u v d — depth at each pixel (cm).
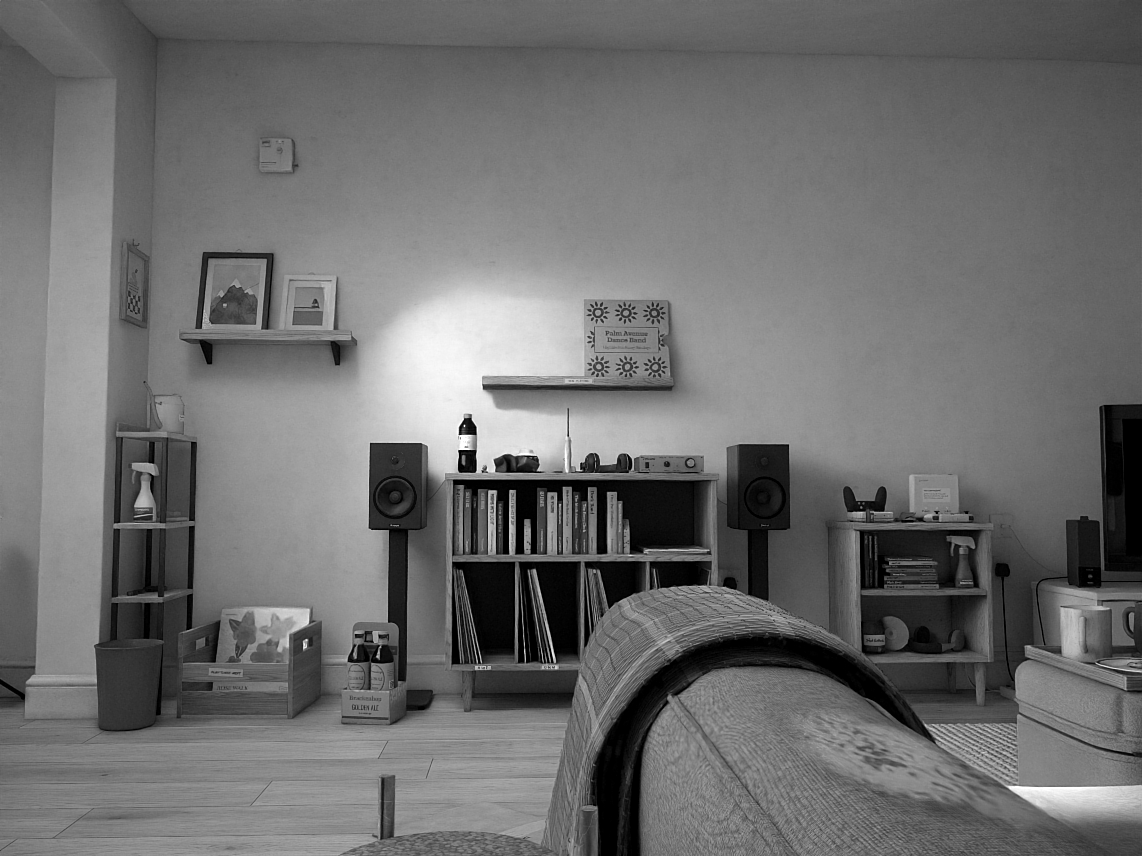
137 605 348.2
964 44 366.1
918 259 373.9
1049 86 380.7
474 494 359.0
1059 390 373.5
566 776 73.4
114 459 328.1
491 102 369.5
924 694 353.8
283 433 358.2
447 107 368.6
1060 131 379.8
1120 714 151.1
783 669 54.5
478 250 365.8
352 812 222.0
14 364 355.0
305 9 338.2
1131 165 380.4
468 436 331.4
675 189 370.9
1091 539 336.3
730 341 368.4
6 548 350.9
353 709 307.4
